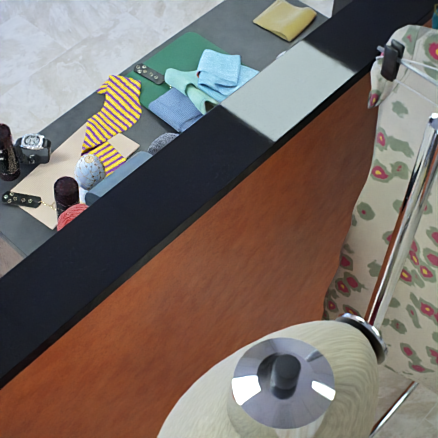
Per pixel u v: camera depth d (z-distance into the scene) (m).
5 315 1.258
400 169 1.502
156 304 1.513
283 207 1.715
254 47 2.128
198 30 2.161
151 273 1.420
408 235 1.096
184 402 1.037
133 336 1.519
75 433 1.581
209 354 1.910
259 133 1.467
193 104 1.968
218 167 1.423
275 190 1.627
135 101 2.008
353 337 1.027
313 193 1.805
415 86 1.332
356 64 1.568
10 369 1.208
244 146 1.450
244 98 1.513
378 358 1.085
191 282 1.577
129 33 3.329
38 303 1.271
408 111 1.383
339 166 1.832
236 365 0.913
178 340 1.705
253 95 1.518
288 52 1.582
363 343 1.030
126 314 1.440
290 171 1.629
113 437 1.755
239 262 1.708
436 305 1.681
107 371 1.522
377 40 1.607
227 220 1.535
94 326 1.372
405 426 2.419
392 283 1.194
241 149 1.446
